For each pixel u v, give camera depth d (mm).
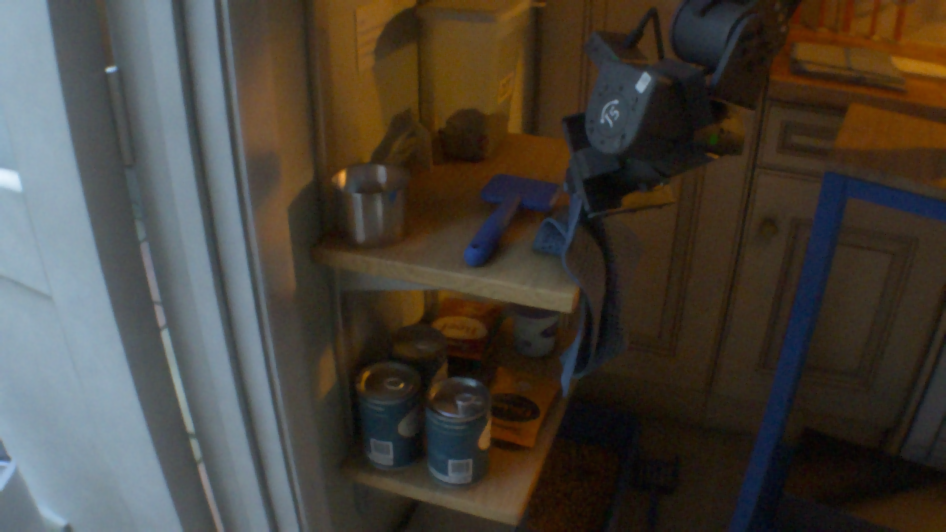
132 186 2850
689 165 598
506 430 932
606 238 721
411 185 868
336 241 747
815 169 1377
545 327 1052
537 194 786
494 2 873
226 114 595
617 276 725
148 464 785
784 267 1493
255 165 628
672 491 1617
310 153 735
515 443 925
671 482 1654
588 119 576
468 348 1026
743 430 1777
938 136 1079
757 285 1528
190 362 758
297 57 679
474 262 700
